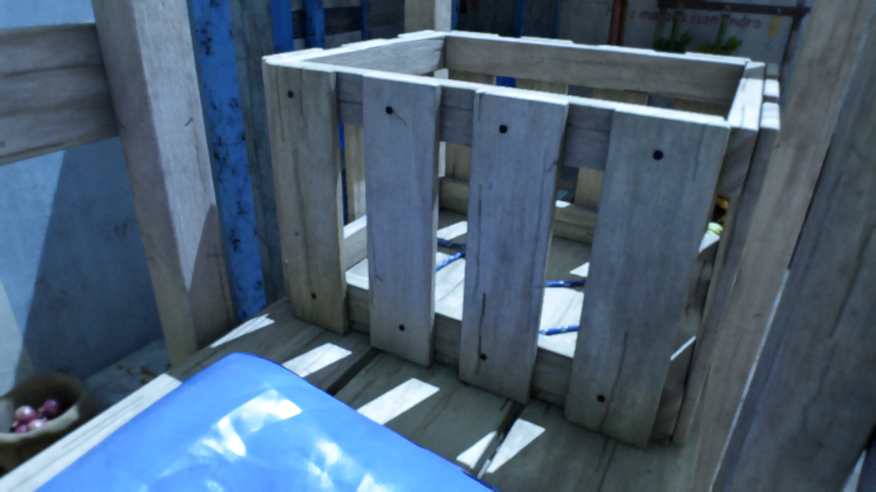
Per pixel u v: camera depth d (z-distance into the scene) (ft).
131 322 8.049
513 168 1.260
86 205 7.058
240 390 1.277
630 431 1.372
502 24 17.628
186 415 1.201
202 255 1.655
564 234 2.354
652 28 15.763
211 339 1.765
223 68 6.675
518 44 2.145
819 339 0.821
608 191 1.173
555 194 1.247
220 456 1.123
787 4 14.015
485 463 1.416
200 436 1.153
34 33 1.268
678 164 1.083
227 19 6.553
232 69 6.795
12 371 6.705
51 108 1.341
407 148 1.380
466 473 1.189
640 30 15.935
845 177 0.731
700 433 1.440
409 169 1.401
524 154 1.234
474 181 1.322
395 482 1.103
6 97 1.249
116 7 1.309
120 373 7.344
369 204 1.508
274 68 1.492
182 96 1.467
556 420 1.464
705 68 1.865
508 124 1.226
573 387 1.406
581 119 1.180
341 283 1.688
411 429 1.426
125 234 7.640
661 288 1.195
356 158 2.049
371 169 1.460
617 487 1.276
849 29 1.788
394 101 1.347
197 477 1.091
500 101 1.215
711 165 1.055
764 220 2.134
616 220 1.188
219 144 7.089
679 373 1.369
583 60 2.050
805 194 2.032
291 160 1.589
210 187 1.621
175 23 1.398
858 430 0.842
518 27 14.468
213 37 6.450
